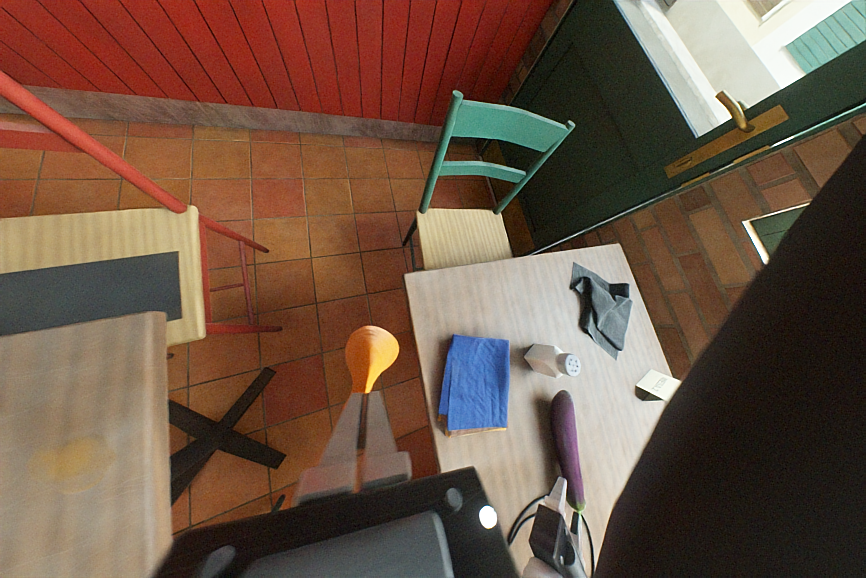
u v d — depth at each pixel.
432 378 0.355
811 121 0.419
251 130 1.086
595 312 0.490
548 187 1.086
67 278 0.427
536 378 0.420
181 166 0.937
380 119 1.218
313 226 1.062
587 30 0.781
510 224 1.399
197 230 0.537
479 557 0.059
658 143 0.652
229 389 0.794
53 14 0.598
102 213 0.475
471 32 0.898
